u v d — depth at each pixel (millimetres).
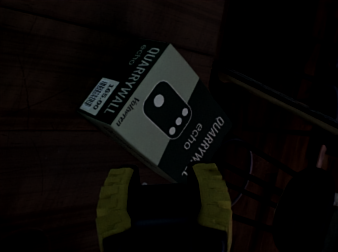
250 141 1882
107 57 332
